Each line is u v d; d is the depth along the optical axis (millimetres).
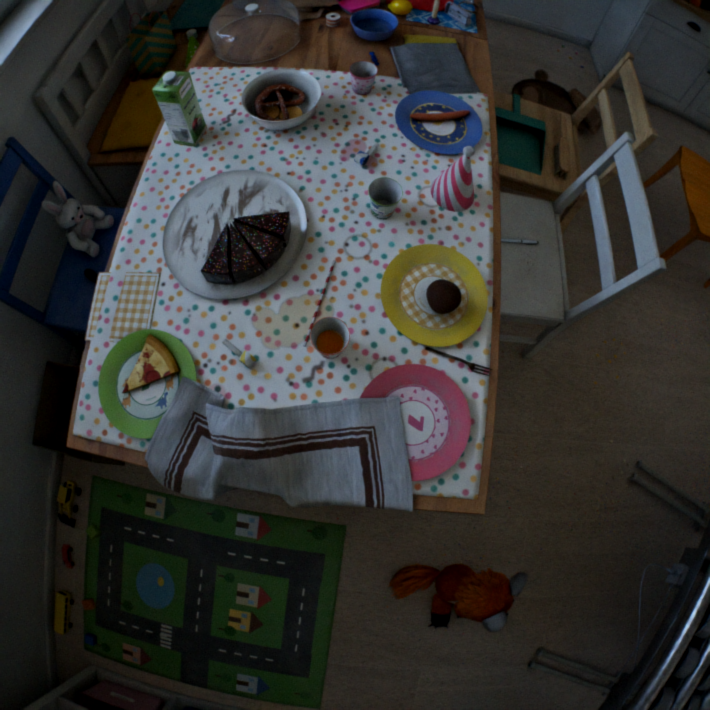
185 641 1478
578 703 1419
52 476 1547
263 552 1579
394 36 1233
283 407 939
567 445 1697
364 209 1069
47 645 1366
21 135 1077
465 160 947
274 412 920
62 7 995
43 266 1387
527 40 2258
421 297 1019
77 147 1343
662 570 1565
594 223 1211
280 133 1120
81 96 1332
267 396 962
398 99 1159
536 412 1726
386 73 1186
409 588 1456
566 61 2231
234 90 1159
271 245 967
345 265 1034
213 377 968
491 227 1068
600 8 1935
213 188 1063
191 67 1188
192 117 1023
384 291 1008
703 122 2087
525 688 1451
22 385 1345
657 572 1564
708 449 1696
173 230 1035
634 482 1662
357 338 995
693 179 1523
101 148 1448
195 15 1641
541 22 2215
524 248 1385
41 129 1170
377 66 1193
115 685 1349
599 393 1749
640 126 1096
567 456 1686
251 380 969
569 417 1723
